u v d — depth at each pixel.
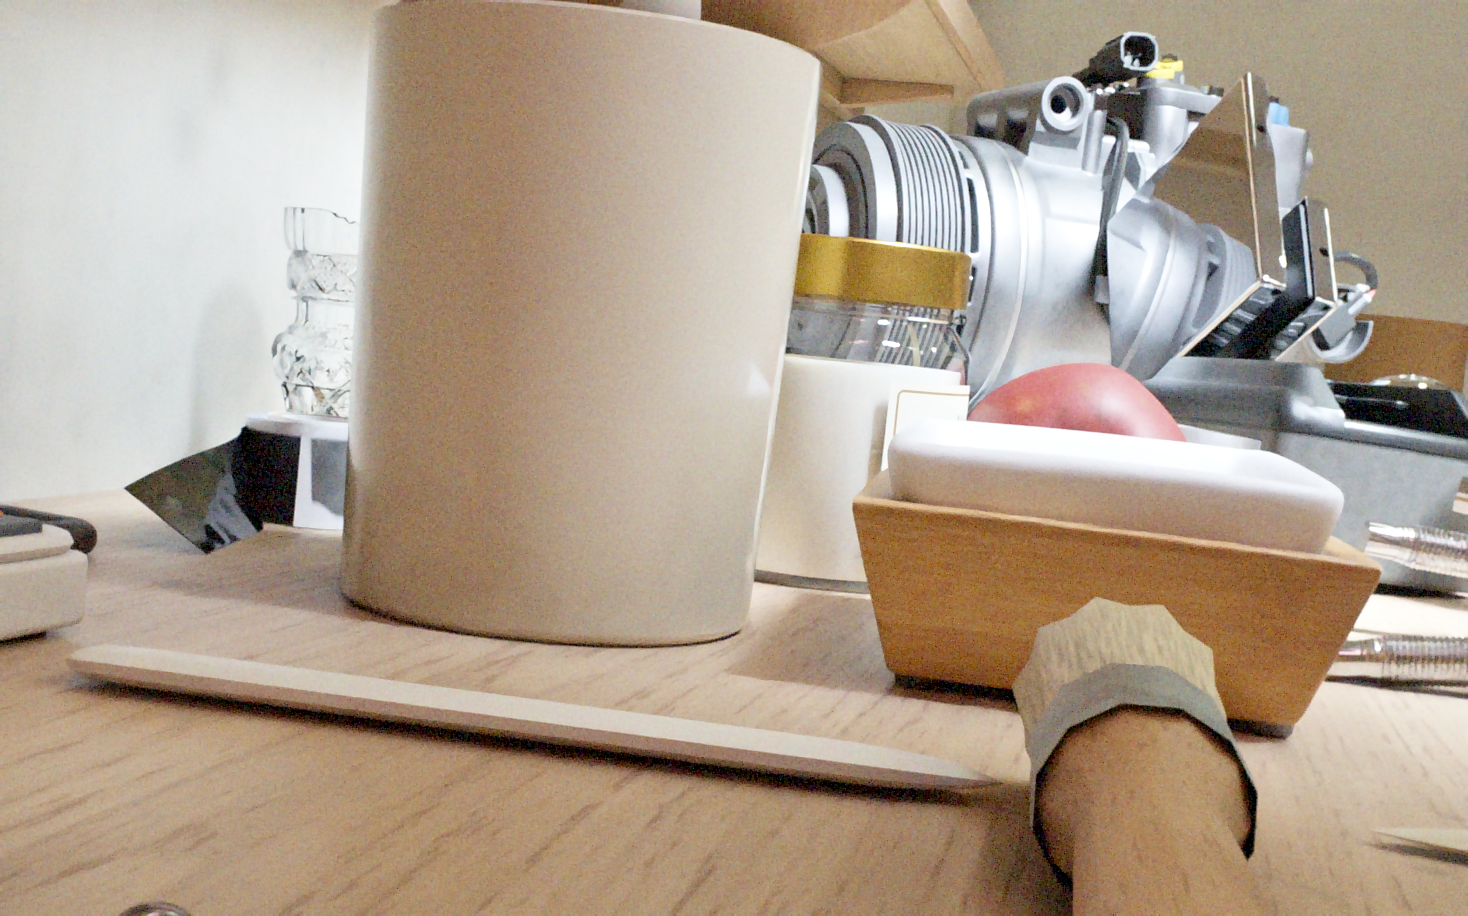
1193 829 0.185
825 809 0.261
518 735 0.277
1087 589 0.343
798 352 0.870
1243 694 0.345
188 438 0.591
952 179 0.813
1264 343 0.716
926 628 0.352
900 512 0.344
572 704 0.286
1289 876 0.250
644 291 0.362
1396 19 2.281
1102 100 0.851
